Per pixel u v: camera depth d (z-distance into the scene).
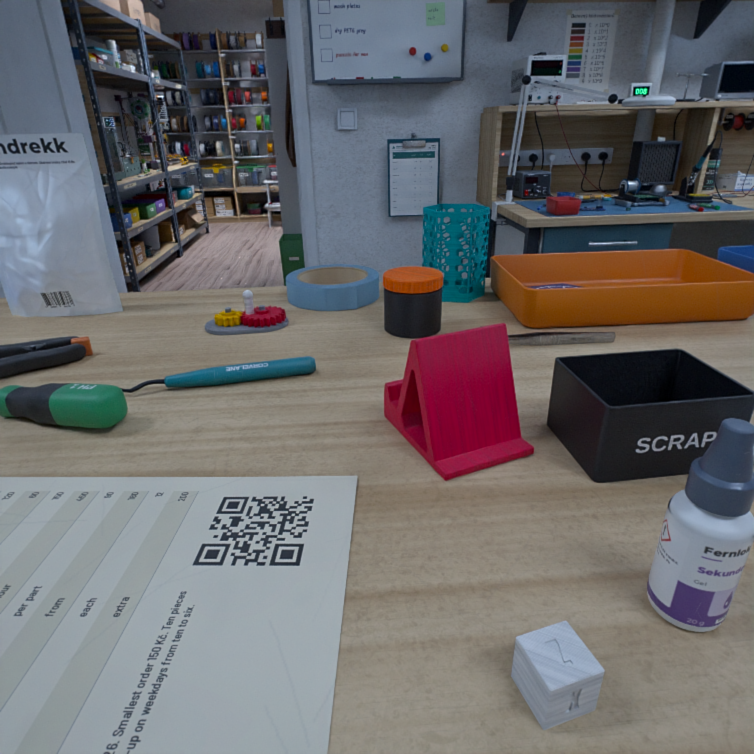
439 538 0.250
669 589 0.199
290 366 0.408
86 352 0.459
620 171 2.399
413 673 0.189
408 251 2.500
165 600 0.219
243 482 0.291
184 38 5.924
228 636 0.203
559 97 2.026
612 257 0.606
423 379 0.292
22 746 0.168
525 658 0.174
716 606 0.193
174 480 0.294
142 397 0.387
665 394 0.344
